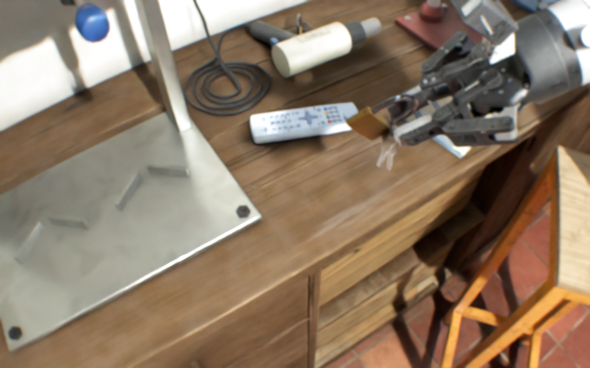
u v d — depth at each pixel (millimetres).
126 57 885
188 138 755
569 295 600
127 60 892
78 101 849
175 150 739
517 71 340
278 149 748
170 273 618
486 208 1134
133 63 905
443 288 1504
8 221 664
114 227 652
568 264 597
